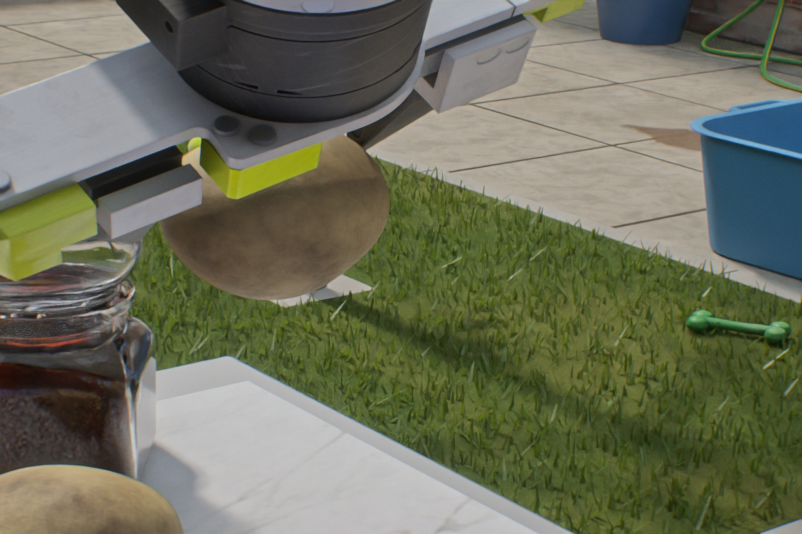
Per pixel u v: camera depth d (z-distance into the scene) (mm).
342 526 519
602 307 2931
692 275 3102
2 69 4505
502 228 3331
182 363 2642
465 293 2977
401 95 406
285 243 467
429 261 3133
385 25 370
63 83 398
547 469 2310
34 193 384
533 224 3361
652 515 2189
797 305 2920
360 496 538
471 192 3556
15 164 385
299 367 2632
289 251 469
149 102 397
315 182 467
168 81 401
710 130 3218
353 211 473
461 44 427
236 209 465
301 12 354
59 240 393
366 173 481
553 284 3034
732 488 2287
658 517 2202
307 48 369
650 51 4959
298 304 2901
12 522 430
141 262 3055
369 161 487
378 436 589
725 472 2301
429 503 535
